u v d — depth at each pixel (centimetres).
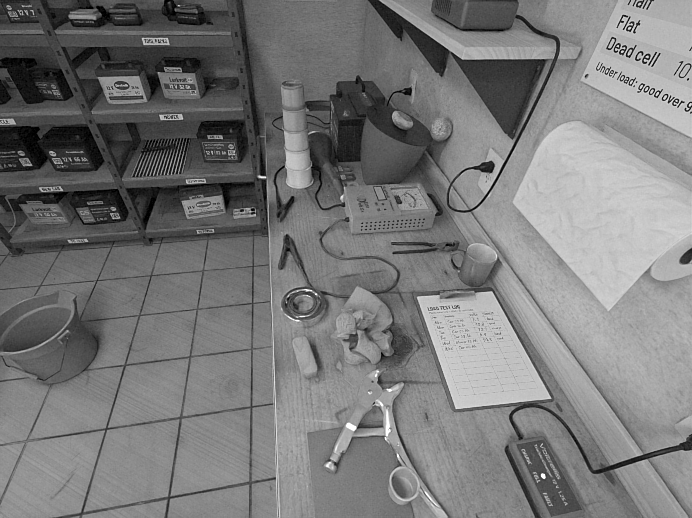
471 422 70.2
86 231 223.1
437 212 112.3
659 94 52.9
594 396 67.7
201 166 212.9
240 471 141.4
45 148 192.3
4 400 157.5
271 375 171.4
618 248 48.0
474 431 69.0
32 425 150.6
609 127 61.5
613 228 48.5
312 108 224.9
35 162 199.9
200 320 192.6
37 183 193.2
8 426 149.8
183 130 235.2
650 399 59.0
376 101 146.2
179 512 130.9
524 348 82.8
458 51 63.5
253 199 255.7
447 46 67.2
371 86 165.8
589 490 62.5
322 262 101.1
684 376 53.5
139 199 249.9
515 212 89.1
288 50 213.5
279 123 167.3
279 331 83.7
